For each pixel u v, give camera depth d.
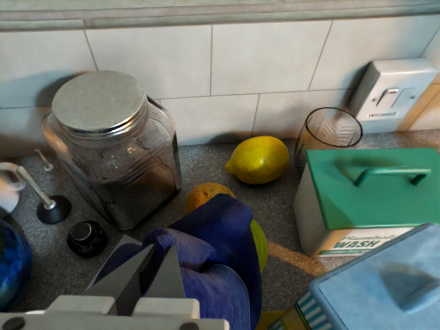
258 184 0.480
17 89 0.391
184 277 0.187
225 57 0.386
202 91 0.427
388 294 0.201
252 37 0.367
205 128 0.491
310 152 0.370
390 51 0.405
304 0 0.343
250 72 0.409
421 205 0.331
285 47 0.383
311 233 0.370
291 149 0.522
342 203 0.330
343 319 0.194
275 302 0.381
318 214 0.342
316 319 0.220
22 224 0.433
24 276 0.357
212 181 0.481
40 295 0.379
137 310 0.107
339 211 0.325
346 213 0.324
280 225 0.441
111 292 0.125
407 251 0.221
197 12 0.344
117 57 0.369
